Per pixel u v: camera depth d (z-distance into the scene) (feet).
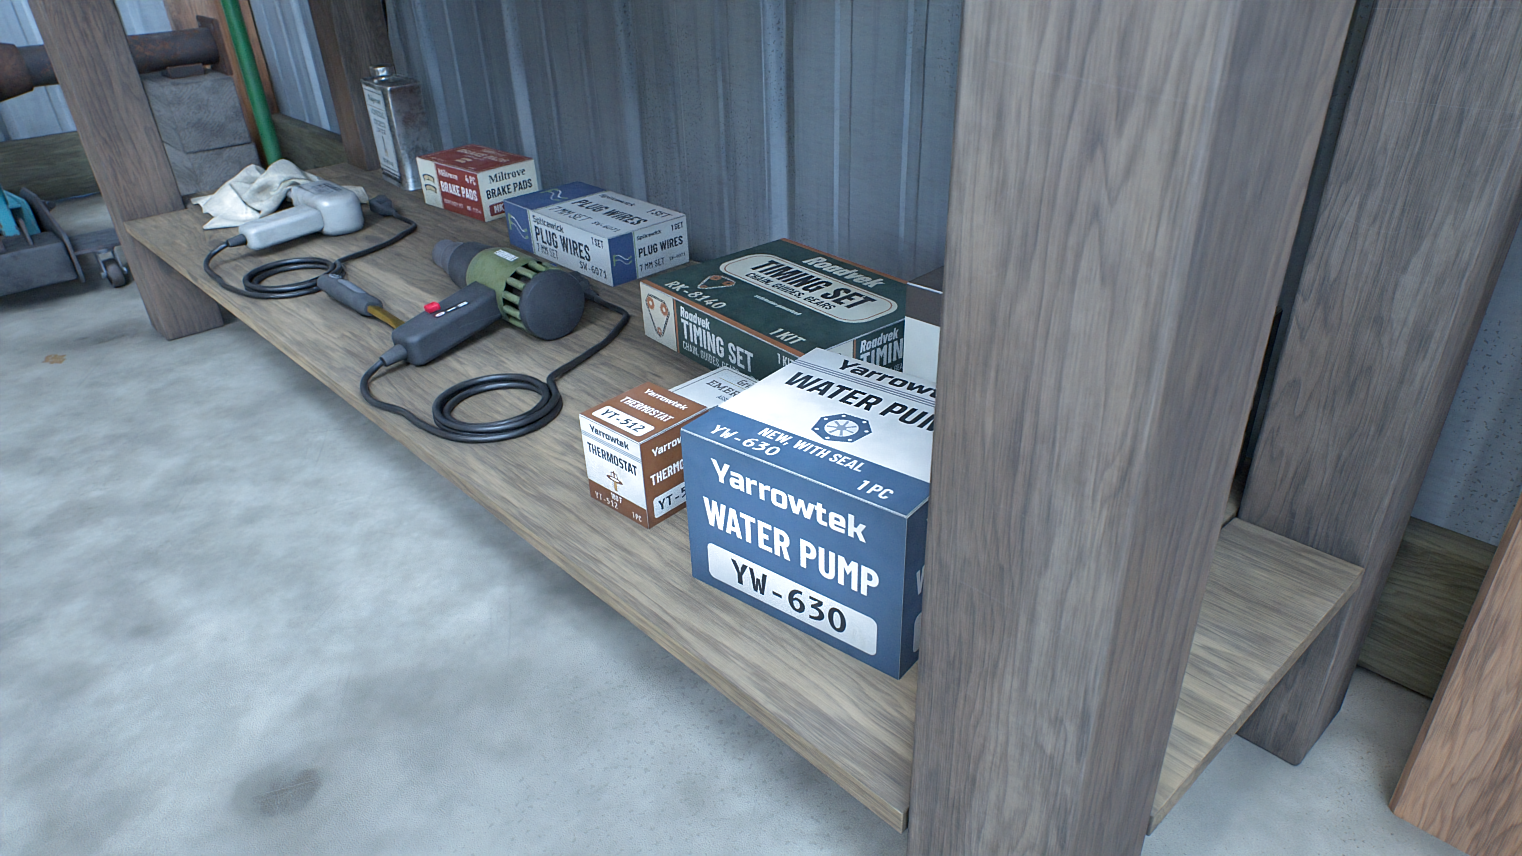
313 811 2.540
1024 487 1.210
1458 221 1.853
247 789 2.611
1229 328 1.101
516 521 2.505
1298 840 2.366
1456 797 2.291
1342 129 1.937
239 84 8.204
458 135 5.962
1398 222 1.925
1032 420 1.163
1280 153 1.023
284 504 3.811
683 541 2.392
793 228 4.171
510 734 2.741
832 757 1.794
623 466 2.406
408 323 3.310
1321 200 2.012
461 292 3.467
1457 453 2.556
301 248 4.450
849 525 1.864
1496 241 1.926
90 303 5.762
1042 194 1.043
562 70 4.897
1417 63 1.811
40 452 4.237
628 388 3.120
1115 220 0.993
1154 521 1.155
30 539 3.667
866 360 2.981
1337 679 2.489
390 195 5.164
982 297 1.151
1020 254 1.090
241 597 3.319
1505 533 2.024
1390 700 2.742
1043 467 1.177
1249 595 2.146
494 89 5.450
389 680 2.945
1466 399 2.495
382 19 5.400
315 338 3.555
